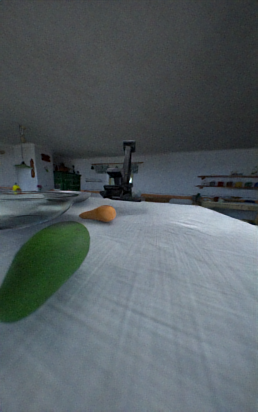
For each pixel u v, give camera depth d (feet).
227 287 0.363
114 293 0.323
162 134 6.056
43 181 9.482
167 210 1.804
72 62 2.774
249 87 3.188
